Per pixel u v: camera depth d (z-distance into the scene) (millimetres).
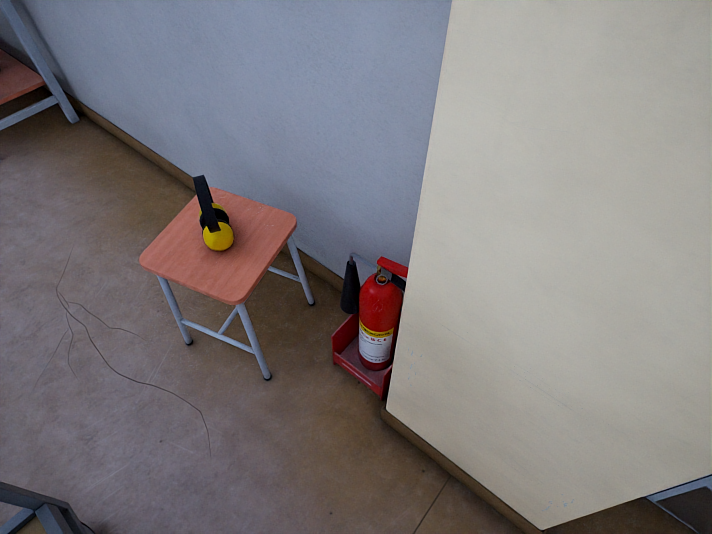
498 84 423
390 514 1213
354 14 820
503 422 867
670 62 326
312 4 869
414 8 736
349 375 1450
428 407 1069
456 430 1049
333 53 916
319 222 1418
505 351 705
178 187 1965
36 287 1646
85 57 1784
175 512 1213
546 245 512
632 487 722
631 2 318
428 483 1260
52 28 1811
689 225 393
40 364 1466
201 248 1172
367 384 1382
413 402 1112
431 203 593
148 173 2018
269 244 1181
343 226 1338
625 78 352
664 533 1191
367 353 1333
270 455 1302
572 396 668
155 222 1841
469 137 484
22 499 928
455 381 887
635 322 501
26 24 1977
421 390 1029
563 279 529
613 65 351
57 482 1255
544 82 394
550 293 558
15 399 1396
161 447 1313
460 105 466
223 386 1425
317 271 1658
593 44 351
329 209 1326
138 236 1796
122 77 1677
